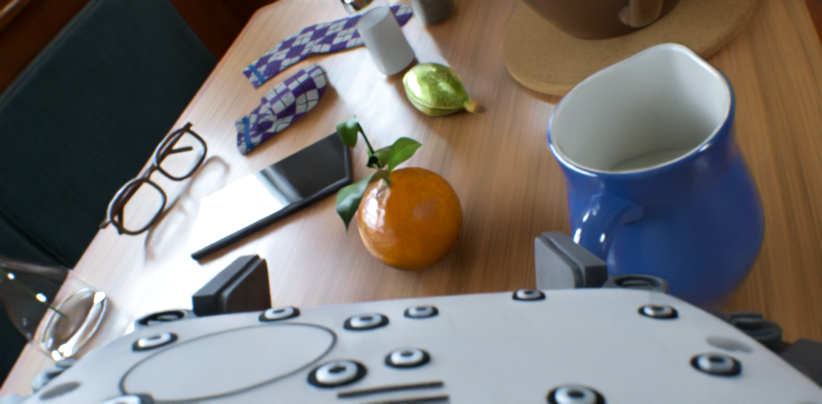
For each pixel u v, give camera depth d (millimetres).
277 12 776
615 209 187
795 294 228
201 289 129
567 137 222
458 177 375
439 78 404
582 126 228
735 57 331
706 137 227
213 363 69
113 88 1102
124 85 1124
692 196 186
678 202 187
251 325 86
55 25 1094
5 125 917
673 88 219
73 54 1042
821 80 291
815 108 281
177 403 58
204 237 456
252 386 60
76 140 1024
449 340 69
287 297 374
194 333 85
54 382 71
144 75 1167
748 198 200
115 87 1107
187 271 451
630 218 189
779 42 322
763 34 332
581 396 51
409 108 460
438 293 317
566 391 53
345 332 76
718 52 340
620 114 232
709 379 57
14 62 1013
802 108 285
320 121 516
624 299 87
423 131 429
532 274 296
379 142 447
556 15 365
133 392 63
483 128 397
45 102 983
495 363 61
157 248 498
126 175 1104
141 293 461
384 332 74
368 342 70
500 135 383
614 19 355
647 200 187
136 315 444
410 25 560
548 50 405
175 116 1221
